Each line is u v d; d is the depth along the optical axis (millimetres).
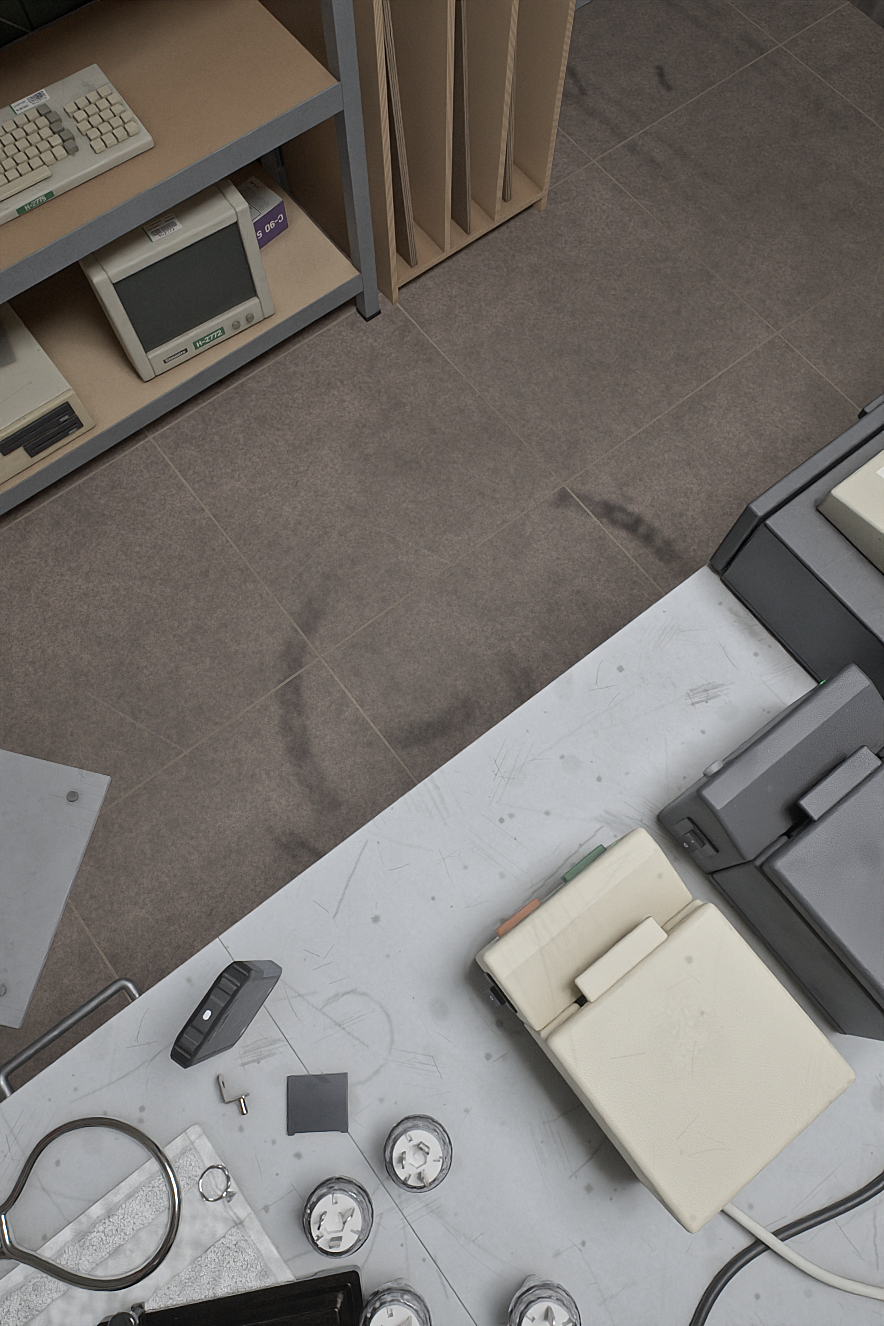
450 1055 612
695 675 698
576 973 532
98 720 1633
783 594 659
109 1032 616
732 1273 566
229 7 1439
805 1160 592
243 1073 608
